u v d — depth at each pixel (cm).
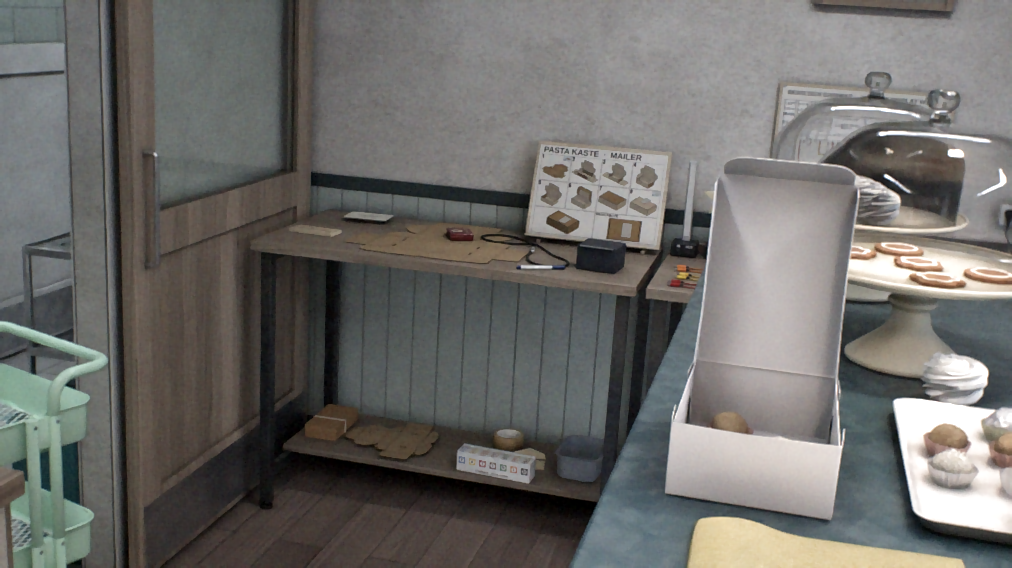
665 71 363.8
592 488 364.3
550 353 395.1
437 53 382.0
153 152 294.8
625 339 327.8
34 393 260.6
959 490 91.5
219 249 343.9
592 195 368.2
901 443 97.5
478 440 398.0
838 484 91.8
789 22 350.7
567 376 395.5
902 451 95.9
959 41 339.4
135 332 302.7
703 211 370.6
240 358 366.0
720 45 357.6
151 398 314.1
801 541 80.5
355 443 386.6
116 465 312.6
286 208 383.1
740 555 76.1
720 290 101.6
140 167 295.3
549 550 355.8
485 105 381.7
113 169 294.6
